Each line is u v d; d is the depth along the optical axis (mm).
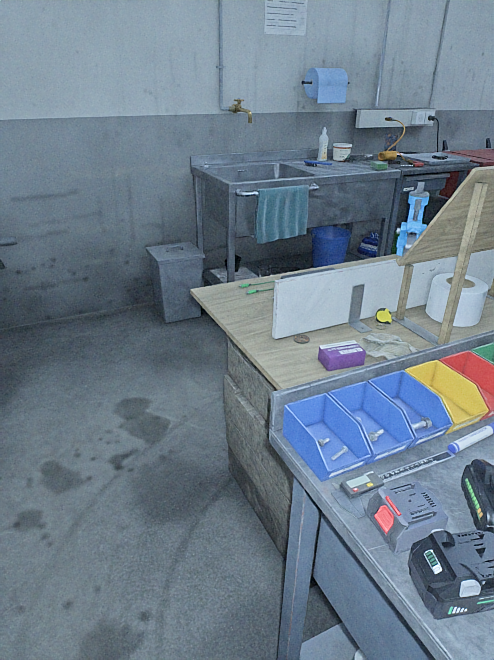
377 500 665
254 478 1677
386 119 3301
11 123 2504
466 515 688
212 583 1521
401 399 923
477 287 1360
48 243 2860
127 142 2801
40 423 2190
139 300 3290
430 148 3809
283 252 3636
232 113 2995
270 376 1140
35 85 2475
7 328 2990
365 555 639
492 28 3556
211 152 3048
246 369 1560
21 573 1536
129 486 1870
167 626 1399
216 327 3033
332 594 917
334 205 2925
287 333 1294
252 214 2706
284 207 2668
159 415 2257
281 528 1562
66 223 2854
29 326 3005
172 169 2988
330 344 1195
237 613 1437
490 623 551
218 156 3063
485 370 943
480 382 960
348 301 1341
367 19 3101
